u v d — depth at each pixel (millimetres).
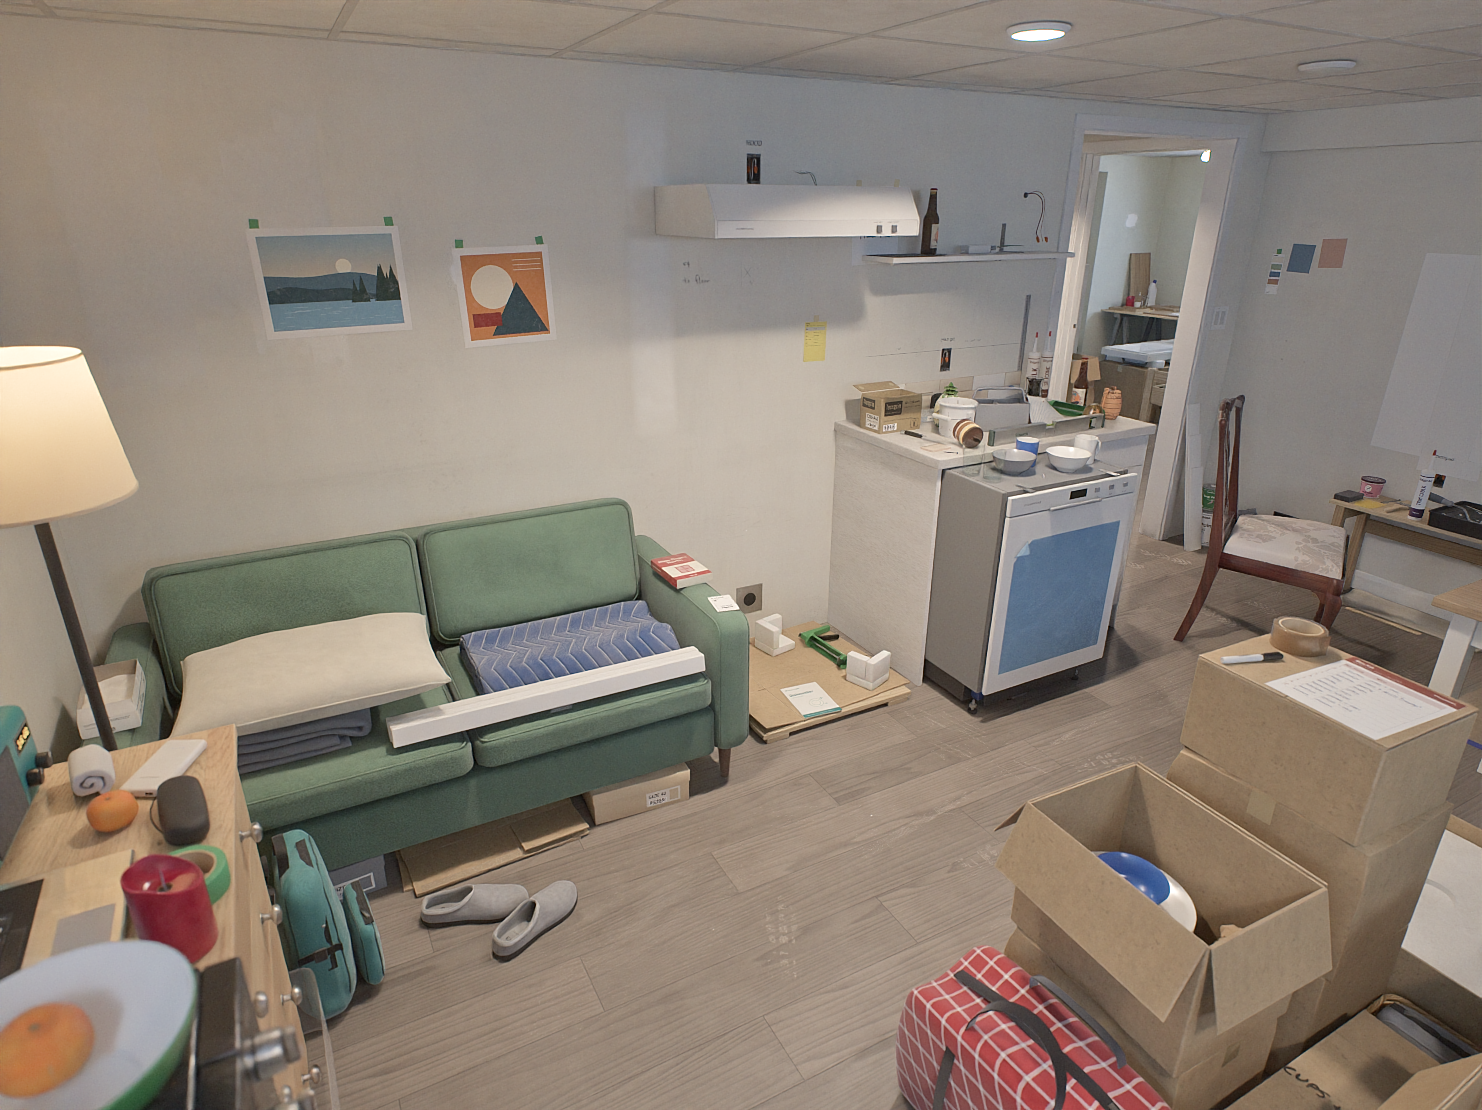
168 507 2520
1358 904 1636
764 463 3443
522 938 2146
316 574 2491
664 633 2668
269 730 2140
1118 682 3391
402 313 2643
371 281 2575
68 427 1393
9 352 1496
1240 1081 1676
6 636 1851
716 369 3208
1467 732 1671
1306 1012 1759
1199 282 4376
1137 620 3900
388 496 2802
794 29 2177
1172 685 3371
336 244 2501
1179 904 1750
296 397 2584
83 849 1257
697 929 2228
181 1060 687
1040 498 2848
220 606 2398
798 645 3570
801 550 3675
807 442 3507
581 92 2679
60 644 2219
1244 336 4512
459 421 2831
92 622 2525
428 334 2699
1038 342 3925
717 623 2565
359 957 2007
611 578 2921
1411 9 1946
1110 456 3449
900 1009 2008
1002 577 2892
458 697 2499
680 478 3286
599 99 2710
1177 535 4910
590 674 2457
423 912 2213
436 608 2699
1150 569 4448
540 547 2796
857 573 3595
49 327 2259
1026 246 3710
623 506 2946
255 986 1299
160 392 2420
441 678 2210
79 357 1432
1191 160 8688
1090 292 8948
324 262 2502
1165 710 3204
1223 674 1807
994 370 3856
